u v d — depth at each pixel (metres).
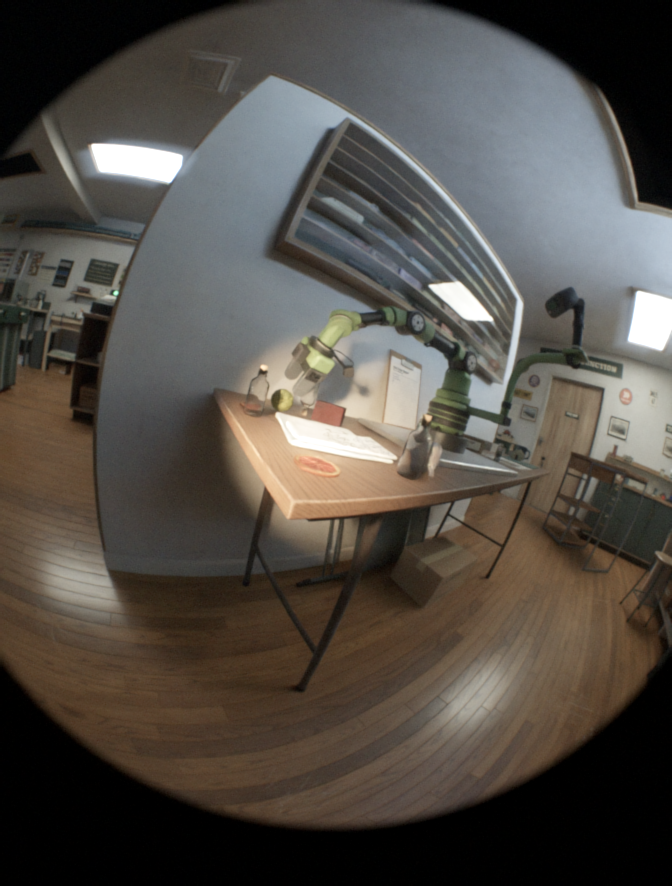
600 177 0.415
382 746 0.251
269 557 0.974
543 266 1.690
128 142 0.877
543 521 2.448
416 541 1.405
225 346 0.706
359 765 0.180
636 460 1.688
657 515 1.004
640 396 1.726
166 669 0.356
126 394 0.576
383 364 1.044
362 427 0.793
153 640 0.432
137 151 1.058
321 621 0.779
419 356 1.152
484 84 0.327
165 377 0.631
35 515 0.513
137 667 0.306
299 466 0.296
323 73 0.542
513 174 0.918
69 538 0.572
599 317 1.758
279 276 0.733
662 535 0.828
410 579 1.051
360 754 0.223
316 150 0.636
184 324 0.625
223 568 0.855
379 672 0.563
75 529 0.636
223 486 0.803
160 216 0.483
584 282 1.475
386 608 0.915
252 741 0.225
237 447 0.801
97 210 1.951
